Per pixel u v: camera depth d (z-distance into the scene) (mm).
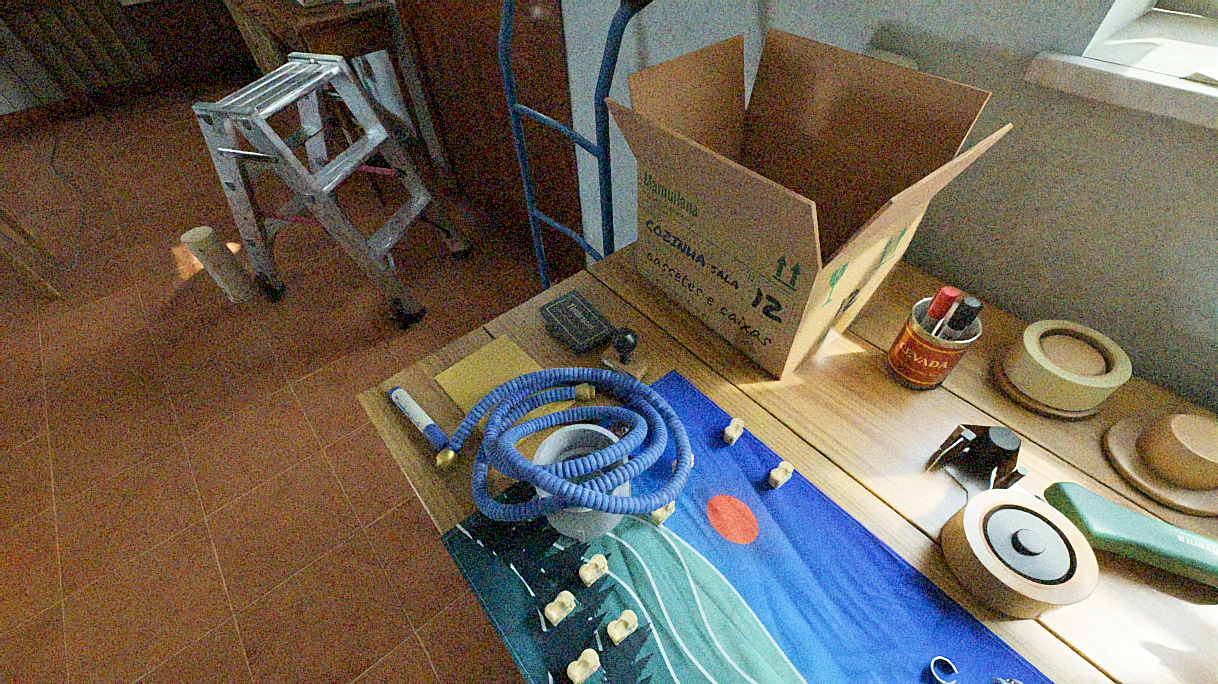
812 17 797
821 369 689
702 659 471
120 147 3003
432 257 2187
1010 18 620
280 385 1751
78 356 1885
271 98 1494
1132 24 643
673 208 680
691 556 532
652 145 603
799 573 516
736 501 569
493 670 1164
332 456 1556
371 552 1355
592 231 1689
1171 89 530
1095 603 489
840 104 661
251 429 1635
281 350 1861
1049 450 597
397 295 1817
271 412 1676
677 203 668
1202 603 486
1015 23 619
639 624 492
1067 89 590
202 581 1326
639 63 1135
